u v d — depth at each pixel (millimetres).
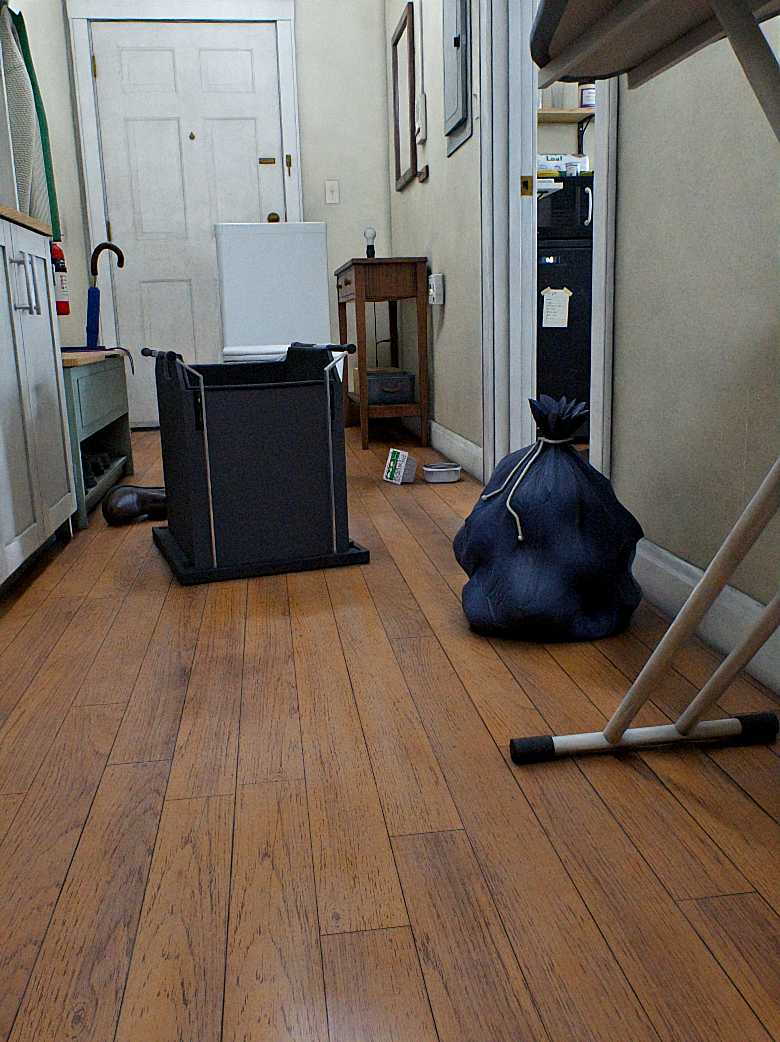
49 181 3122
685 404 1593
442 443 3758
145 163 4730
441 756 1163
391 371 4457
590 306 3824
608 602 1577
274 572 2033
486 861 935
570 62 1094
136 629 1694
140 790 1101
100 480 2936
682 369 1597
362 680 1418
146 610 1806
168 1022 732
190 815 1041
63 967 799
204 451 1965
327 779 1114
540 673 1423
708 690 1075
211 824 1021
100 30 4575
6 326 1908
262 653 1549
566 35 1057
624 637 1570
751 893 870
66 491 2374
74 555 2269
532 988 756
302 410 2027
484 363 2950
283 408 2011
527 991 753
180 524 2172
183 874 929
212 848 974
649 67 1162
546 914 849
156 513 2754
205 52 4665
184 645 1600
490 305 2861
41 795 1097
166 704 1351
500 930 829
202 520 1995
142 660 1534
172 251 4834
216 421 1965
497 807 1037
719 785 1070
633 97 1733
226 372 2367
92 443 3456
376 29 4739
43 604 1868
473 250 3093
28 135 3018
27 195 3040
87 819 1040
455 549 1738
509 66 2706
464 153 3140
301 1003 748
